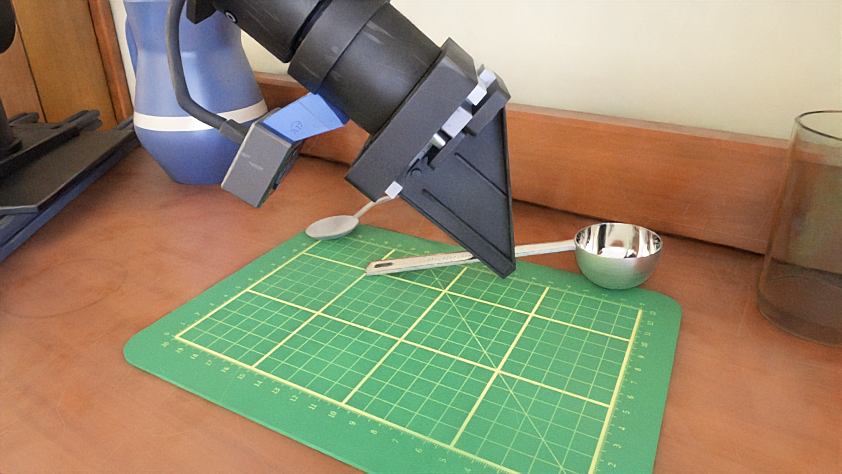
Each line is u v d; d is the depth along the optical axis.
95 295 0.313
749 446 0.211
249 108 0.454
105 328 0.285
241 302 0.302
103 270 0.339
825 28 0.323
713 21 0.352
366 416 0.226
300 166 0.508
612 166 0.374
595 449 0.209
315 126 0.282
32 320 0.291
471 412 0.227
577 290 0.310
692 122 0.382
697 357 0.260
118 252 0.360
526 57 0.428
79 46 0.685
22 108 0.647
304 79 0.265
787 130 0.353
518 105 0.416
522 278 0.322
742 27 0.345
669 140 0.348
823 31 0.324
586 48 0.402
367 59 0.252
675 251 0.355
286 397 0.236
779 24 0.334
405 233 0.382
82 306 0.303
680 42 0.367
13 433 0.220
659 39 0.374
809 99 0.340
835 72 0.328
